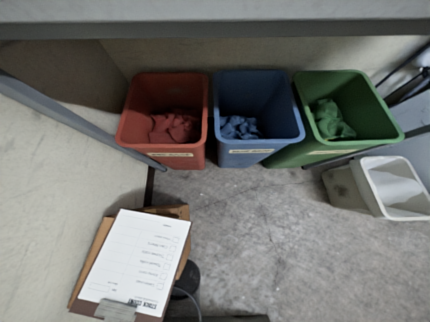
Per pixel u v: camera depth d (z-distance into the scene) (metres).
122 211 0.431
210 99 0.818
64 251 0.364
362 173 0.661
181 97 0.666
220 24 0.143
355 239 0.817
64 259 0.364
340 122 0.593
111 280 0.371
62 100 0.371
